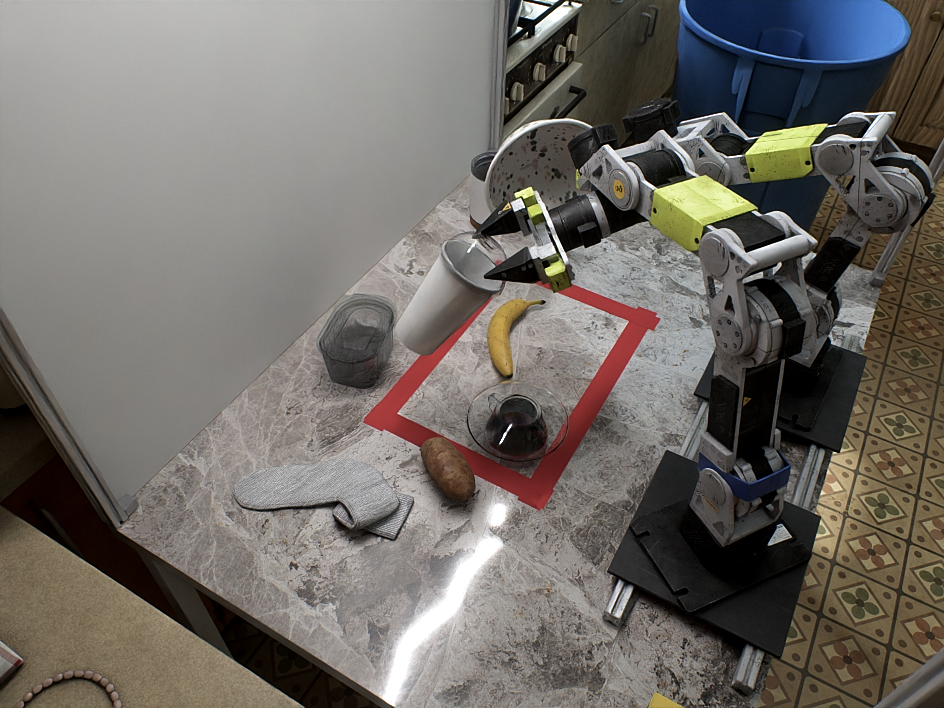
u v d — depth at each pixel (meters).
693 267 1.315
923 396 2.157
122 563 1.183
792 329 0.677
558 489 0.994
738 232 0.692
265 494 0.973
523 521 0.960
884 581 1.758
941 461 1.999
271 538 0.938
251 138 0.921
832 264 0.923
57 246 0.739
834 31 2.324
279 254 1.058
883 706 0.376
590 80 2.287
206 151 0.864
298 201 1.050
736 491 0.788
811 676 1.604
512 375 1.111
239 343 1.054
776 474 0.781
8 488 0.907
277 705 0.711
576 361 1.155
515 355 1.162
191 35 0.785
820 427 1.038
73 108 0.699
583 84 2.245
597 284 1.280
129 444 0.935
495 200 1.162
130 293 0.844
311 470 1.000
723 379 0.750
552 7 1.855
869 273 1.310
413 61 1.174
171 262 0.881
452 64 1.284
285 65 0.925
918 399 2.148
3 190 0.669
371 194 1.212
